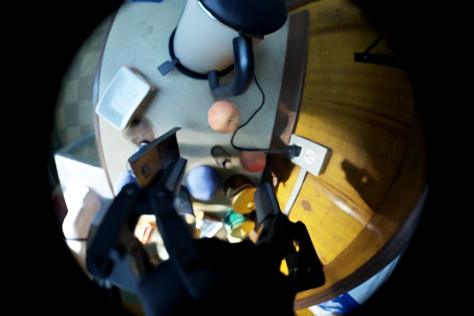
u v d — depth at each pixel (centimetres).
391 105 12.5
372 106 16.6
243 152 38.0
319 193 30.3
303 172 33.9
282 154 40.1
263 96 36.7
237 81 13.8
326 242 26.3
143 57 19.4
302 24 24.0
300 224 9.1
